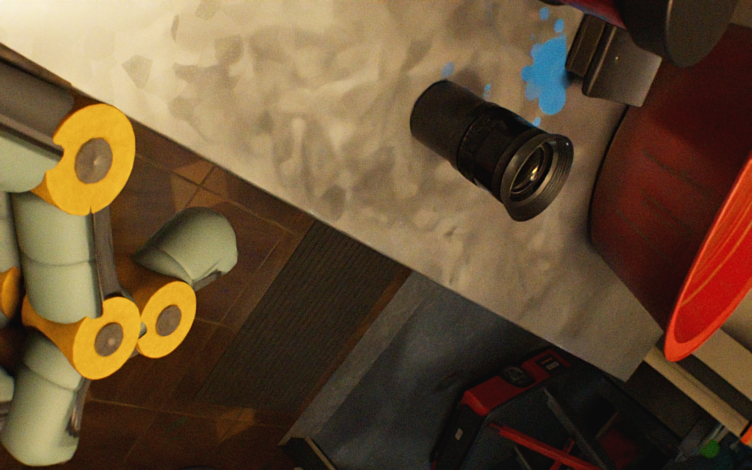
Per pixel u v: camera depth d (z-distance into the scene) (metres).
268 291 1.652
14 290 0.099
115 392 1.512
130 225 1.294
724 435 2.755
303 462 2.048
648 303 0.445
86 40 0.189
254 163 0.258
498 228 0.400
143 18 0.197
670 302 0.409
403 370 2.314
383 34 0.262
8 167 0.070
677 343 0.463
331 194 0.295
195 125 0.232
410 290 2.057
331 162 0.284
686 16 0.223
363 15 0.250
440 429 2.825
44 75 0.077
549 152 0.275
